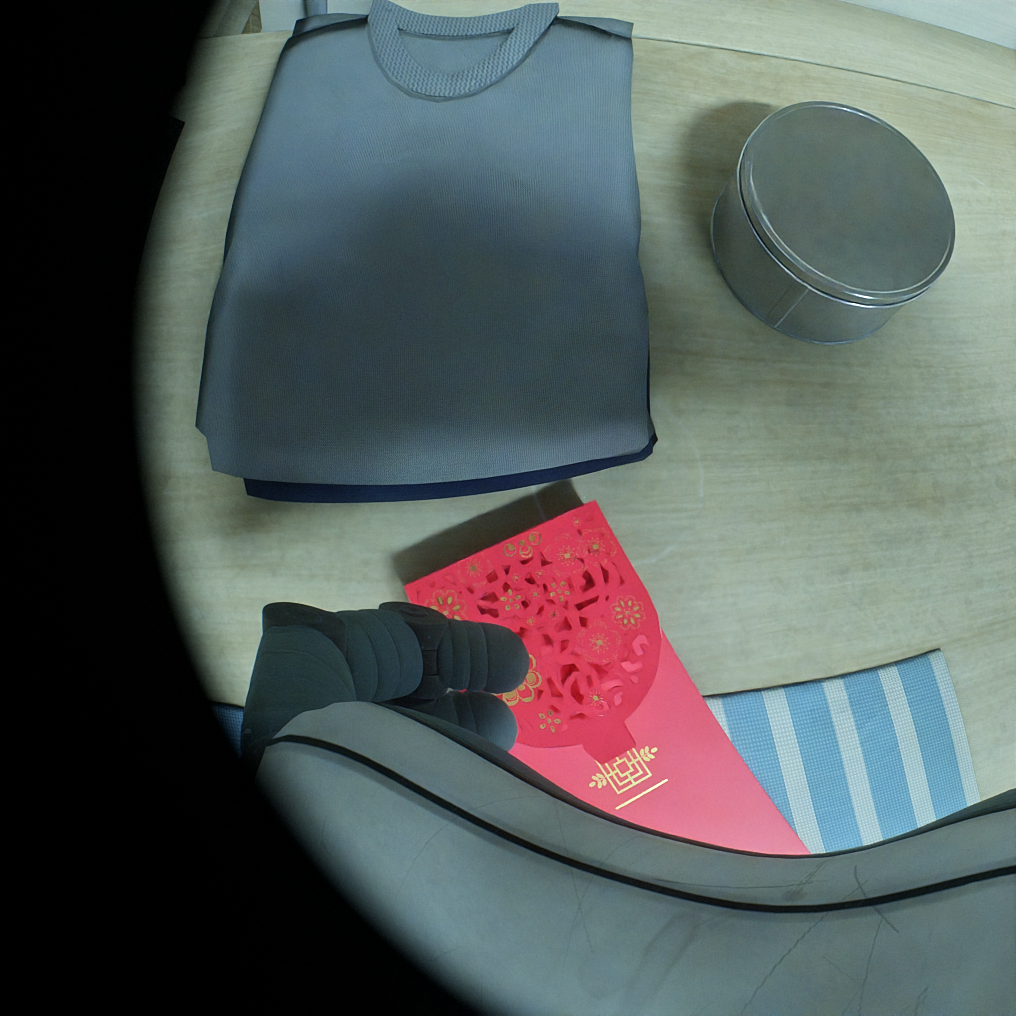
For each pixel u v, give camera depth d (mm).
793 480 313
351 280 201
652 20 369
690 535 278
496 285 236
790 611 288
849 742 273
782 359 334
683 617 262
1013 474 382
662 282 315
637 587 231
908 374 371
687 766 220
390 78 240
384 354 201
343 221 206
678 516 278
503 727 103
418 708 90
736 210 309
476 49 274
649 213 324
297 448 165
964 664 320
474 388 216
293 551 178
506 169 257
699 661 258
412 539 212
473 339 223
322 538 188
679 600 264
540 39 293
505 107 269
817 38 437
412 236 224
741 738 250
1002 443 386
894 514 334
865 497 329
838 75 433
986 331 413
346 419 182
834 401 341
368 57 234
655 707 224
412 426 199
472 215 242
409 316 213
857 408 346
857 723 278
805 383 336
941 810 278
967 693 315
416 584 191
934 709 299
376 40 240
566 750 198
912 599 321
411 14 257
